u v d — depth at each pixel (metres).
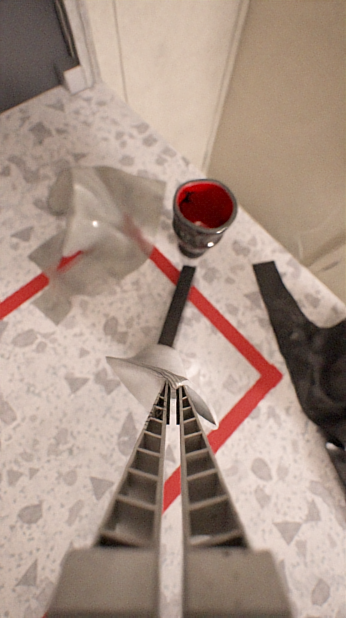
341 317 0.361
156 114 0.790
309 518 0.284
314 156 0.846
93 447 0.284
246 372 0.325
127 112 0.436
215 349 0.330
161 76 0.695
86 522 0.264
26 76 0.394
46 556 0.252
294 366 0.329
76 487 0.272
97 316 0.328
